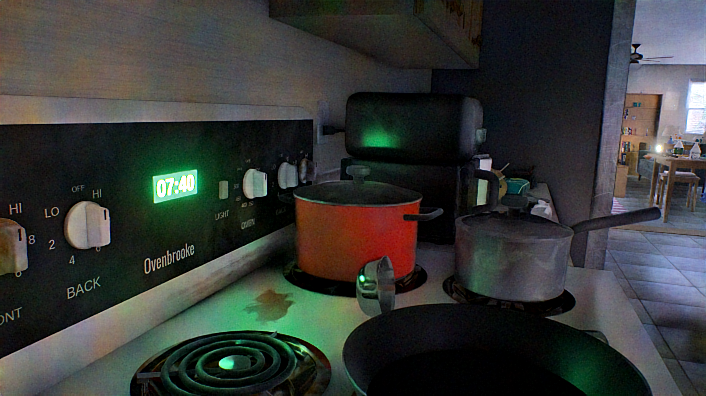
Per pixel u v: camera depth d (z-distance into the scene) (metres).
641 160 9.855
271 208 0.907
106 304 0.553
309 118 1.040
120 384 0.502
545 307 0.814
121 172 0.558
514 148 2.184
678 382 2.362
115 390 0.491
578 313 0.725
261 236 0.880
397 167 1.046
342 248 0.764
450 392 0.472
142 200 0.593
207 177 0.713
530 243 0.701
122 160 0.558
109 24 0.665
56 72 0.596
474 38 1.788
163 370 0.504
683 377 2.409
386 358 0.520
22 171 0.447
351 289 0.882
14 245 0.412
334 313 0.695
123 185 0.562
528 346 0.538
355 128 1.060
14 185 0.441
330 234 0.765
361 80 1.694
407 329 0.547
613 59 2.020
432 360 0.532
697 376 2.424
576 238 2.163
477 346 0.556
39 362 0.480
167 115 0.633
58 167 0.481
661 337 2.845
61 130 0.481
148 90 0.744
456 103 0.994
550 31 2.072
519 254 0.705
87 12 0.631
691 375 2.431
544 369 0.521
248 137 0.810
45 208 0.471
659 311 3.232
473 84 2.195
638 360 0.590
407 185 1.045
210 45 0.879
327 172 1.413
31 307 0.466
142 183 0.590
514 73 2.138
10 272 0.418
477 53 2.034
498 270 0.718
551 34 2.073
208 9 0.865
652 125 12.301
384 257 0.684
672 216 6.461
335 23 1.110
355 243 0.760
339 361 0.563
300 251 0.815
